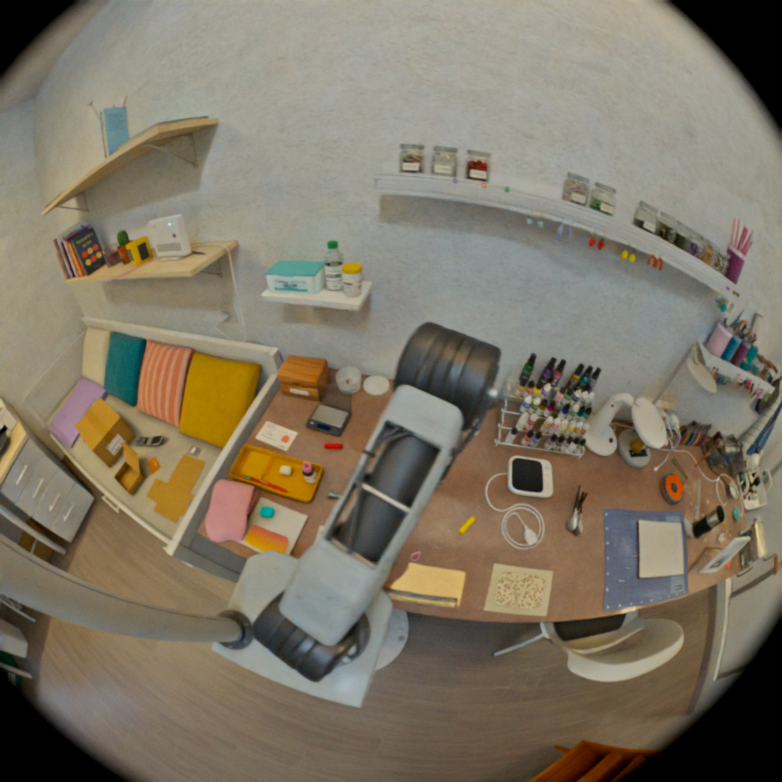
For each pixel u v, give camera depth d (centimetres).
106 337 146.0
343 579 25.5
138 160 69.5
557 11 18.3
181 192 78.3
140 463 112.7
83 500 121.0
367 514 28.4
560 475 79.5
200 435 119.7
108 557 107.3
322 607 25.0
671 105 21.5
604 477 76.4
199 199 79.5
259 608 43.3
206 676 73.0
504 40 31.3
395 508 28.3
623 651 36.8
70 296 140.0
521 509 73.1
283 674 33.5
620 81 26.0
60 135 54.0
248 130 61.0
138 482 103.2
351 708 70.8
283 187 72.6
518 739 45.0
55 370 133.7
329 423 95.4
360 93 50.4
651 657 23.7
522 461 82.4
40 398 120.8
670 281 54.3
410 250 77.7
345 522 30.1
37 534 77.3
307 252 86.1
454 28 32.4
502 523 70.5
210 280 103.4
